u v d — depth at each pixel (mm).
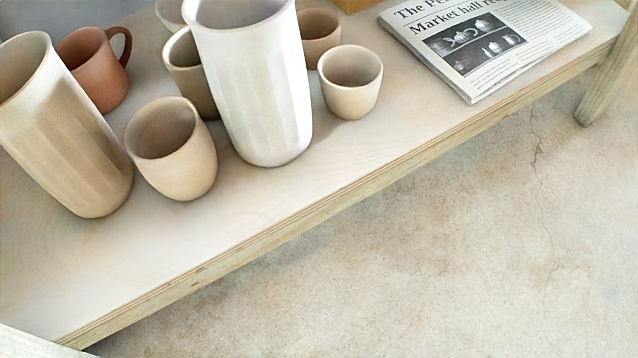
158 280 396
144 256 410
